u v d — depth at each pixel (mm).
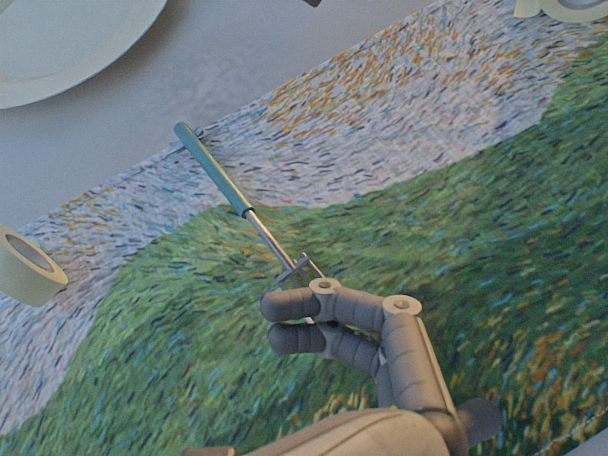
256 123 310
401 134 283
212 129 315
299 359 231
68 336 262
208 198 288
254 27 359
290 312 190
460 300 229
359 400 216
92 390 244
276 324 200
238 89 330
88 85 365
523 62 290
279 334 191
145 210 293
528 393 204
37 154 339
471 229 245
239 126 311
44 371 255
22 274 236
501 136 268
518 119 271
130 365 247
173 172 304
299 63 331
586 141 256
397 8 338
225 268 263
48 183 323
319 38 339
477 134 272
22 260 236
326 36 338
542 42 295
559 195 244
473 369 213
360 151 282
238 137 307
